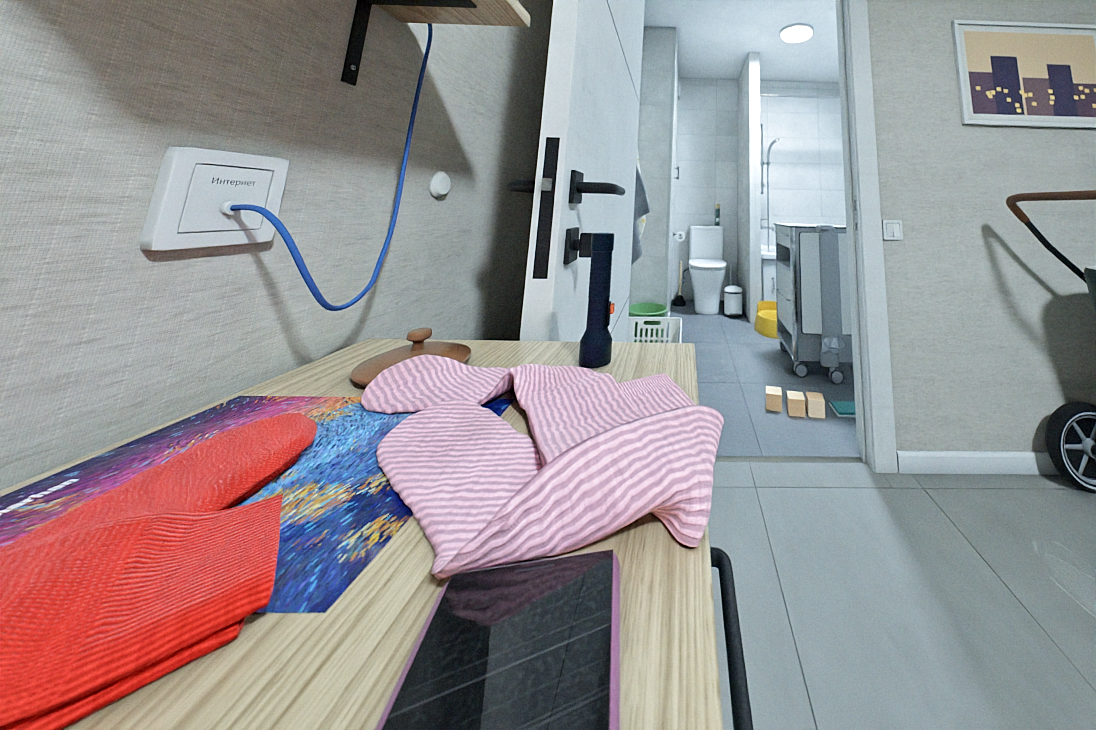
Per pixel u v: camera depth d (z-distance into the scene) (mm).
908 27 1666
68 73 235
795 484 1271
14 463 220
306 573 164
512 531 163
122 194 259
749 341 2639
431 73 567
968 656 788
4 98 213
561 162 518
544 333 478
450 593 148
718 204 3860
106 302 253
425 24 551
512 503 166
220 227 308
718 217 3836
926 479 1311
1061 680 751
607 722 112
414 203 539
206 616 135
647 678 130
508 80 810
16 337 219
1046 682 747
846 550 1028
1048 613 878
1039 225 1523
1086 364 1432
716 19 2896
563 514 175
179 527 161
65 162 235
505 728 110
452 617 139
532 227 500
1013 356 1429
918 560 1003
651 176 2811
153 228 269
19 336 220
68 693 115
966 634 829
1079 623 858
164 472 200
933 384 1404
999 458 1354
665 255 2711
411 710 114
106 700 119
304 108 380
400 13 479
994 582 948
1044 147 1583
